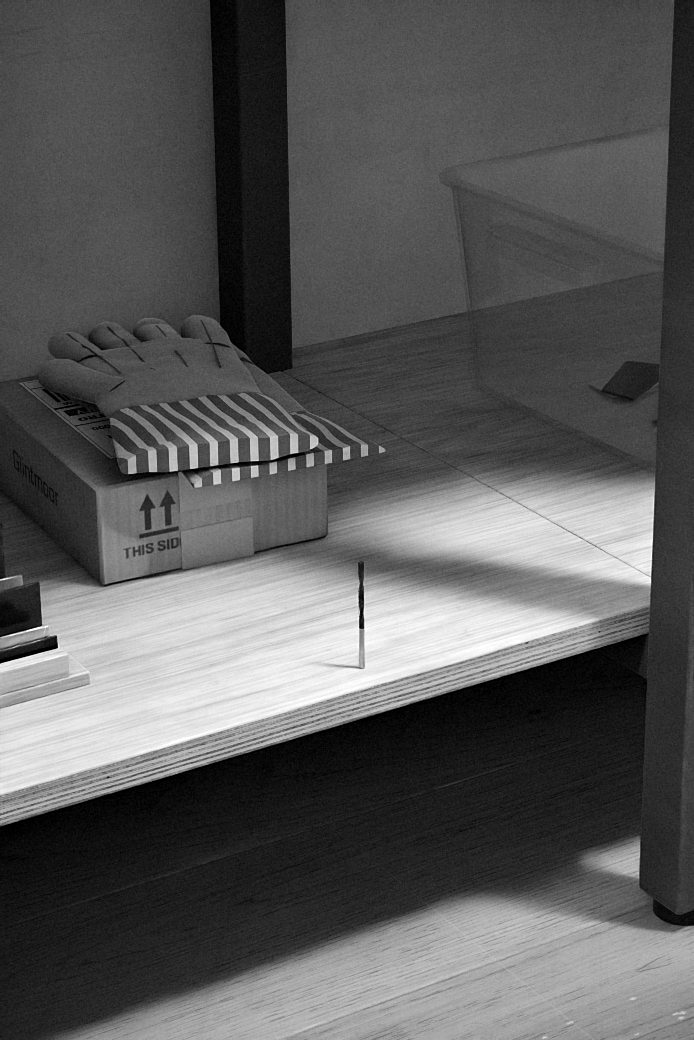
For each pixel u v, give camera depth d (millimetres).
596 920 1536
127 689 1384
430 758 1726
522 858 1603
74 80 1772
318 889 1571
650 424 1746
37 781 1291
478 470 1672
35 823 1650
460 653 1421
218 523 1528
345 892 1568
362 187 1930
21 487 1604
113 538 1498
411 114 1932
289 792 1684
